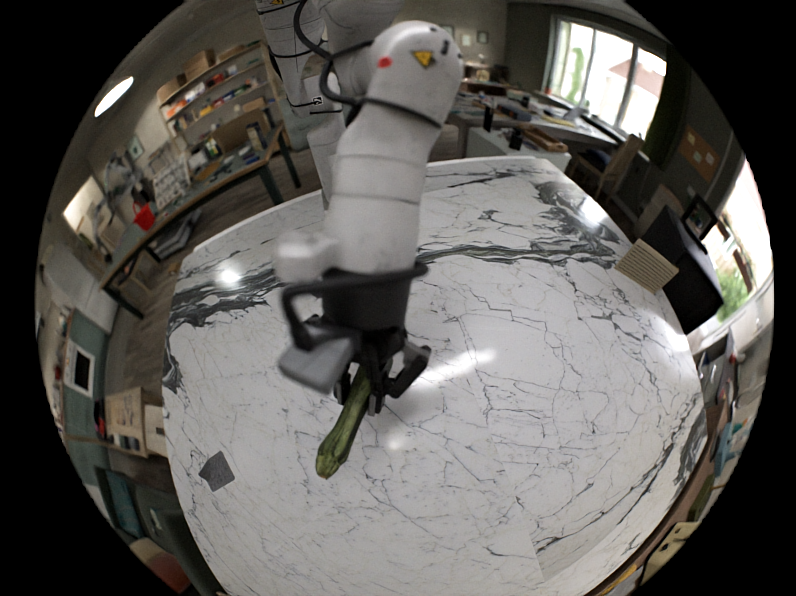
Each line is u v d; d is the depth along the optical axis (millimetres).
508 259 461
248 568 137
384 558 198
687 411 211
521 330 382
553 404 311
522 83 2277
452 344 378
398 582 167
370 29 93
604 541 130
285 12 83
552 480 245
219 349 383
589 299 404
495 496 247
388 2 61
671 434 204
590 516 183
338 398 239
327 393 120
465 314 403
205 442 281
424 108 114
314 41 164
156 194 913
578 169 2271
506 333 381
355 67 110
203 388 339
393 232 145
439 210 544
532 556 167
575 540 161
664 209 428
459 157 1428
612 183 1770
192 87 1142
